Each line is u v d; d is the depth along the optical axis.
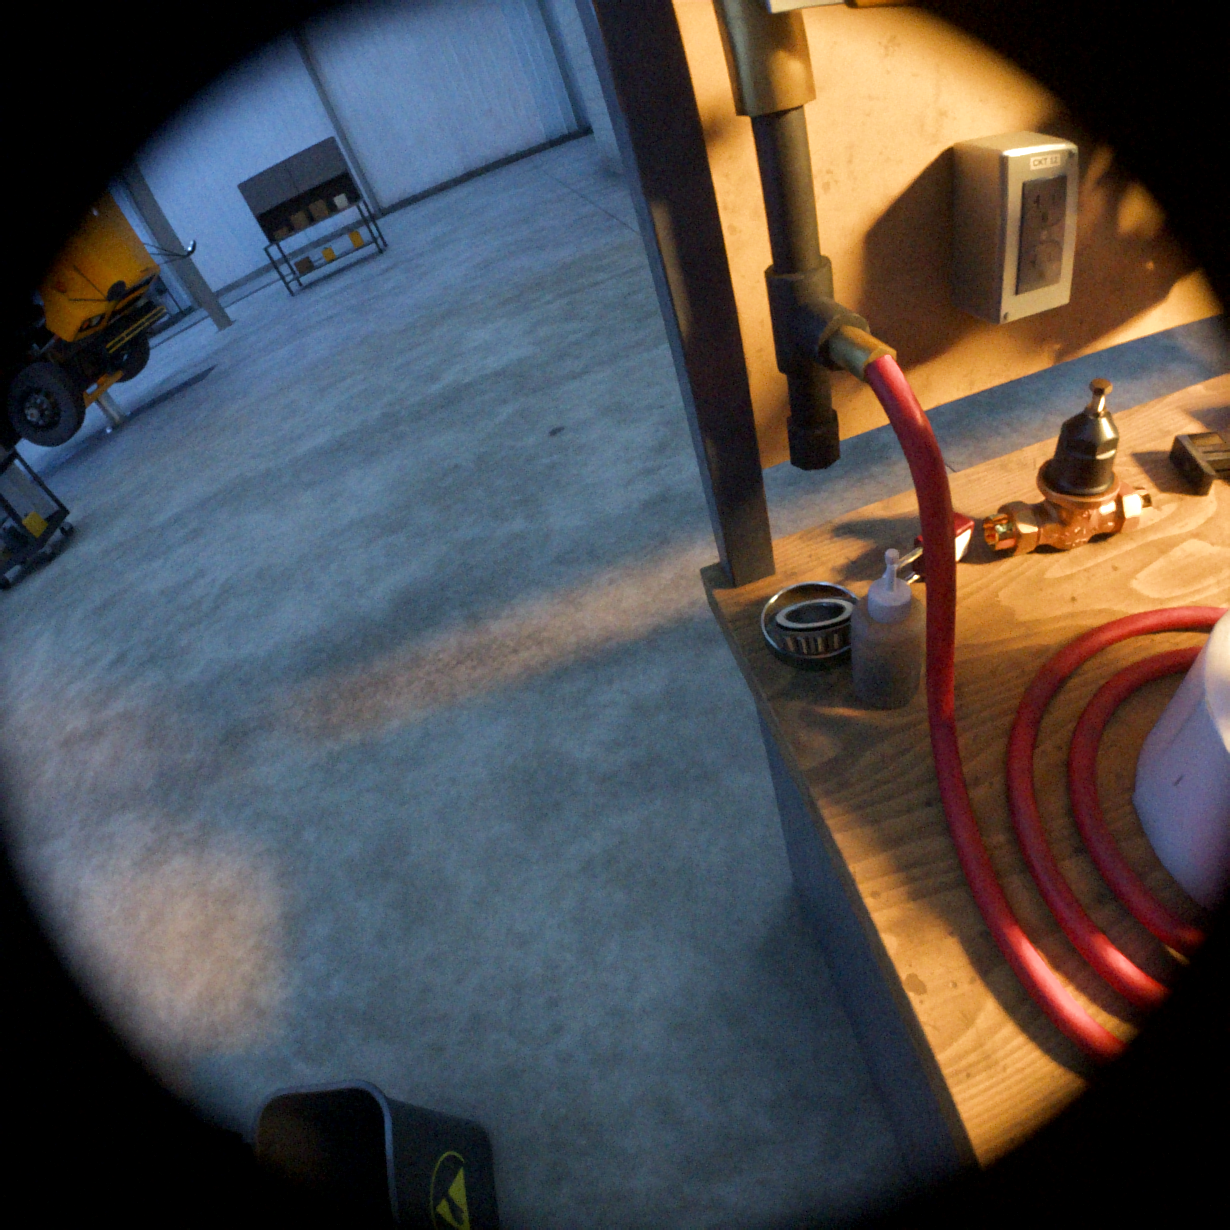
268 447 3.892
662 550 1.915
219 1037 1.185
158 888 1.541
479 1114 0.975
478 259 6.174
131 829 1.739
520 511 2.331
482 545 2.243
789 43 0.224
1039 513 0.418
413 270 6.994
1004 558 0.447
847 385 0.413
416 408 3.475
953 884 0.307
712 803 1.282
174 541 3.295
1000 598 0.424
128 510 4.079
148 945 1.410
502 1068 1.025
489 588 2.045
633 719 1.494
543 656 1.741
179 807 1.746
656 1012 1.028
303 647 2.133
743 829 1.222
